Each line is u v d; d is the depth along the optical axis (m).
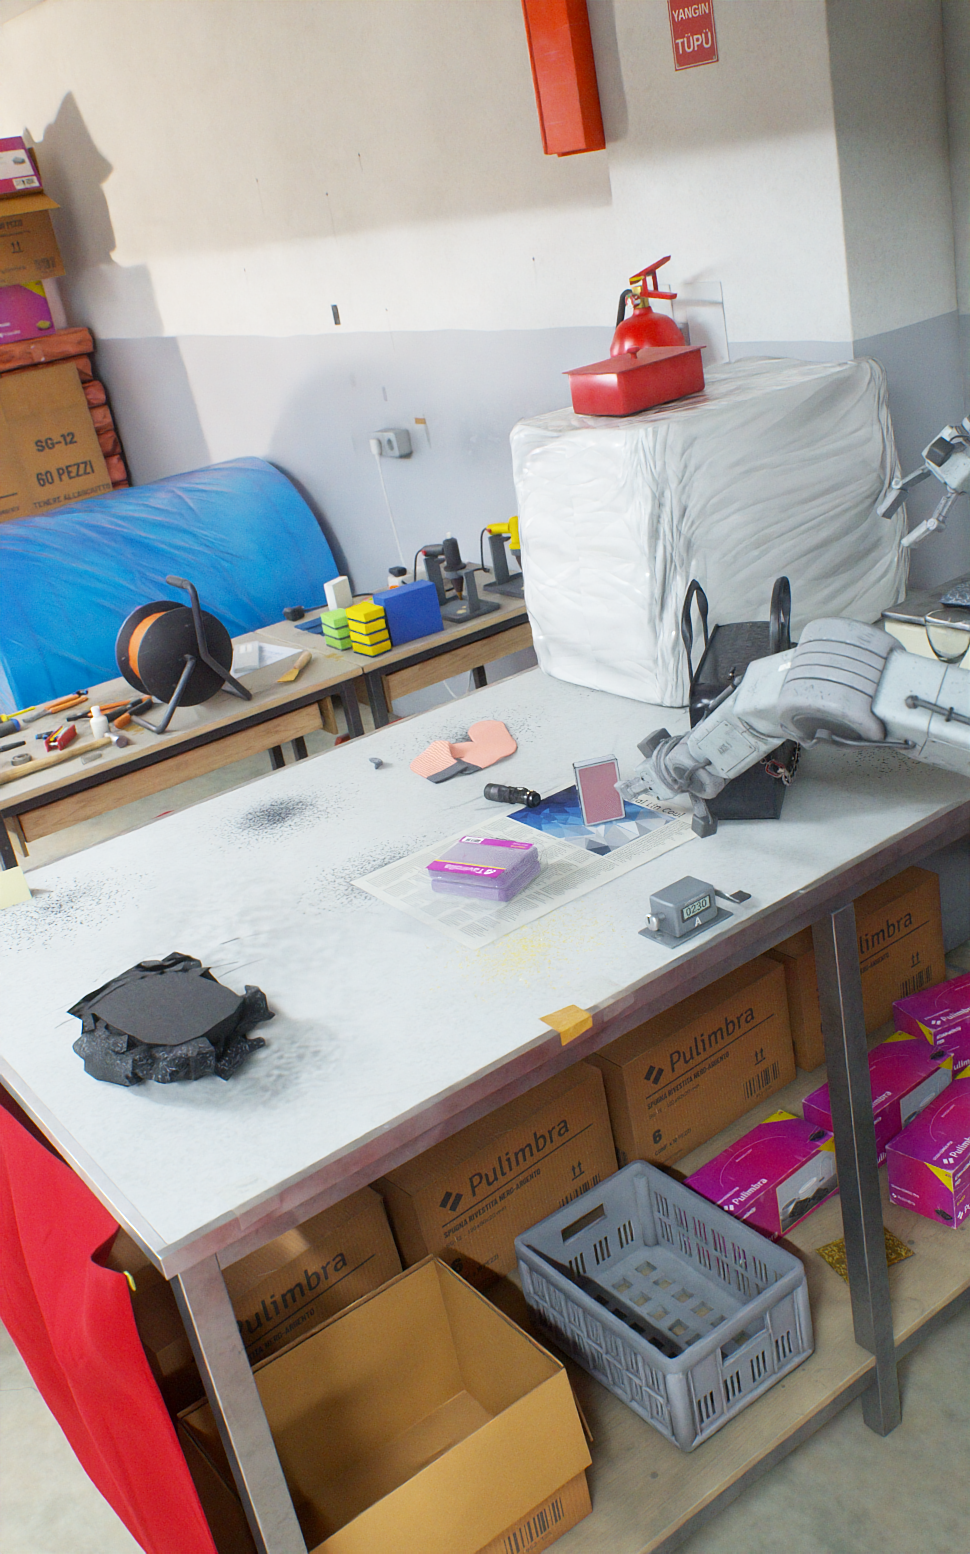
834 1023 1.915
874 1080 2.522
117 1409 1.505
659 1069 2.502
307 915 1.942
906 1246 2.296
